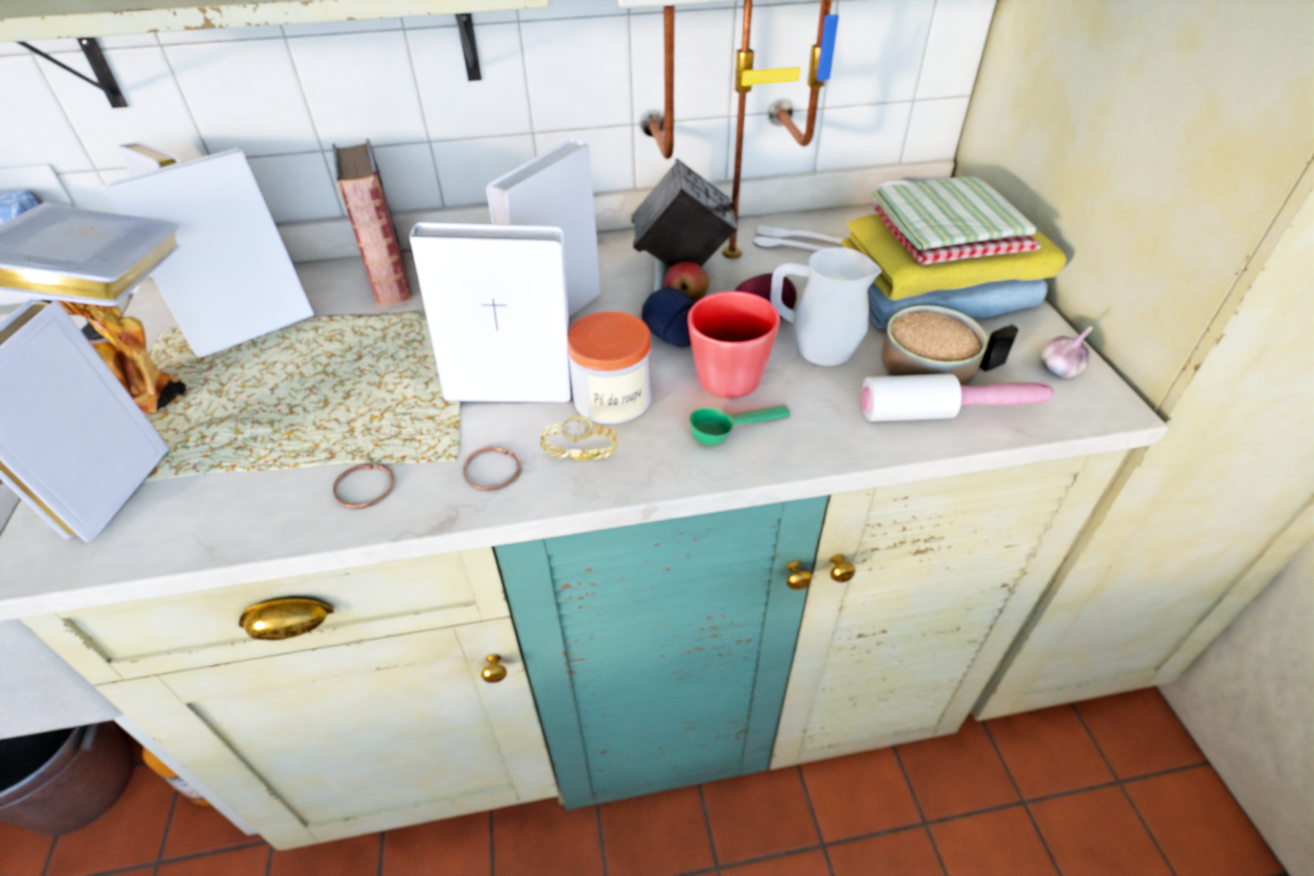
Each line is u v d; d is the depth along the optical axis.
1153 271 0.897
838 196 1.259
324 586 0.847
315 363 0.985
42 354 0.699
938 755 1.498
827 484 0.839
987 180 1.197
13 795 1.249
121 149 0.965
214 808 1.439
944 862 1.361
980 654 1.276
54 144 1.006
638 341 0.856
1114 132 0.926
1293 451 1.027
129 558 0.763
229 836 1.403
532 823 1.414
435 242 0.769
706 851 1.377
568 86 1.077
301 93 1.019
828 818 1.416
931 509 0.964
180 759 1.030
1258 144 0.747
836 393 0.934
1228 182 0.785
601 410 0.882
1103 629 1.314
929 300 1.002
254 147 1.055
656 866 1.360
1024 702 1.461
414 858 1.373
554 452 0.865
